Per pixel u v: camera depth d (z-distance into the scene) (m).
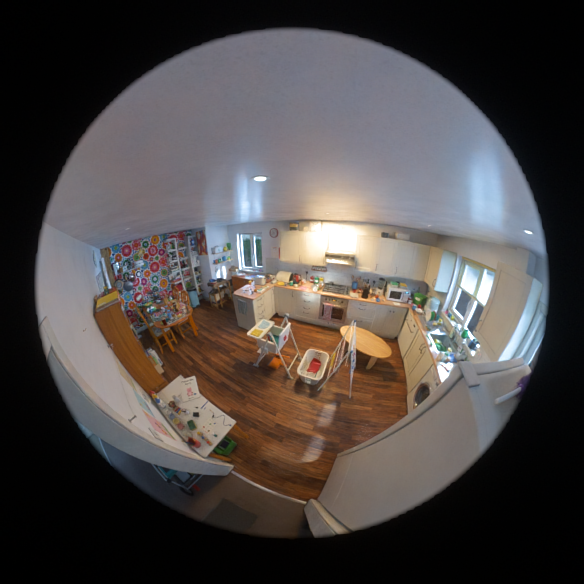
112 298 0.637
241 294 2.914
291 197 0.926
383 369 2.017
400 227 2.397
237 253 4.376
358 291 3.039
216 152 0.260
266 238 3.781
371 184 0.508
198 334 2.891
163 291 3.239
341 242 3.049
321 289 3.161
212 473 0.413
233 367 2.183
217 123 0.148
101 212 0.249
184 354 2.263
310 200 1.018
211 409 0.924
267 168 0.422
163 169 0.247
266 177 0.509
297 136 0.231
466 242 1.153
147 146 0.120
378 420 1.199
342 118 0.151
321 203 1.121
